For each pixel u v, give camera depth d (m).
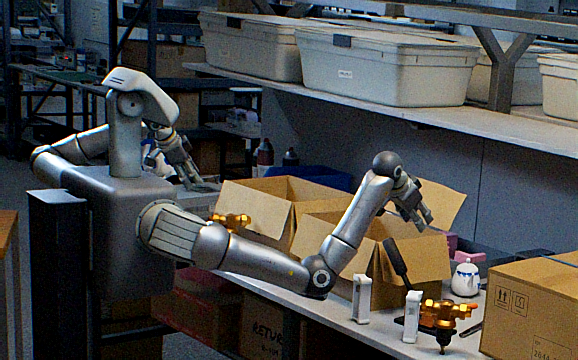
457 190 3.577
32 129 9.335
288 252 3.186
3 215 3.452
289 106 4.187
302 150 4.169
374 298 2.819
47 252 2.237
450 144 3.569
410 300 2.572
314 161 4.124
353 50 3.303
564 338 2.305
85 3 9.088
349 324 2.705
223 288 4.071
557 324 2.313
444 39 3.672
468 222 3.562
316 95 3.445
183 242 2.205
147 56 7.328
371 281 2.683
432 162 3.645
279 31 3.550
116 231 2.234
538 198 3.323
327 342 3.690
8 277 5.949
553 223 3.293
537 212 3.334
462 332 2.691
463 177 3.548
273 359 3.784
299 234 2.999
